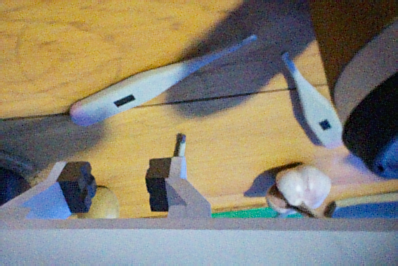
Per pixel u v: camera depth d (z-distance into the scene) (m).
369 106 0.119
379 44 0.121
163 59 0.213
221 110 0.257
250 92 0.244
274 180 0.358
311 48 0.214
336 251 0.080
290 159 0.325
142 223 0.099
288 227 0.088
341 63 0.134
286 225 0.089
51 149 0.284
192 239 0.090
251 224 0.091
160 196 0.135
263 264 0.081
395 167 0.137
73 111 0.234
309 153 0.318
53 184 0.137
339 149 0.316
